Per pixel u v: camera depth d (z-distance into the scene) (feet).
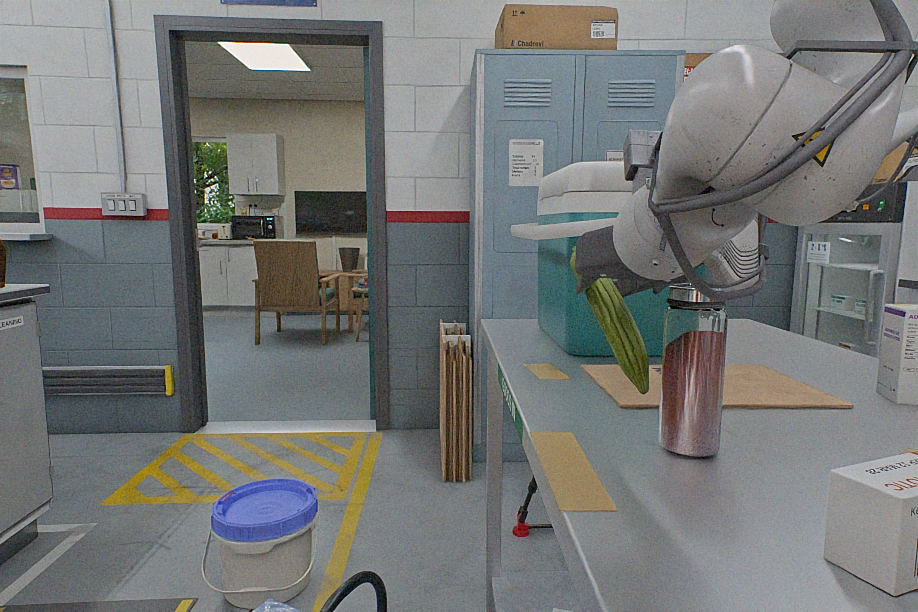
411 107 9.577
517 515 6.926
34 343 6.491
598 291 2.153
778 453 1.965
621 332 2.064
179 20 9.252
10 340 6.144
